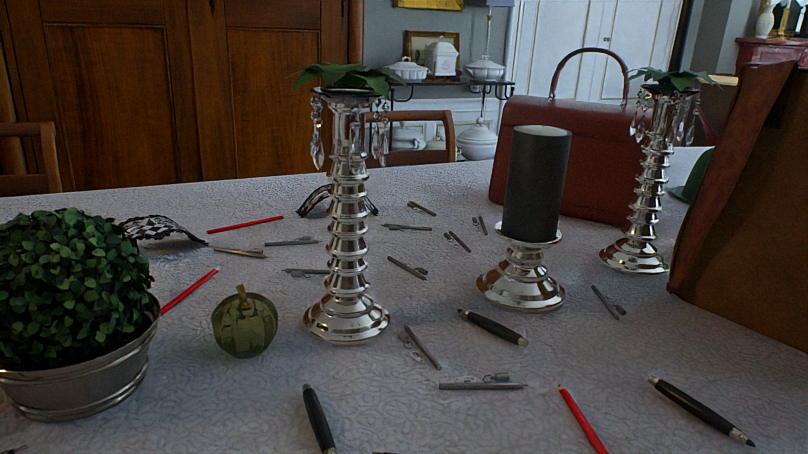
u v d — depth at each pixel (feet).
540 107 3.956
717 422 1.891
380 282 2.893
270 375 2.102
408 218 3.851
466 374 2.164
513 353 2.317
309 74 2.018
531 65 12.619
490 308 2.679
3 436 1.728
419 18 11.053
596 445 1.792
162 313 2.468
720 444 1.843
